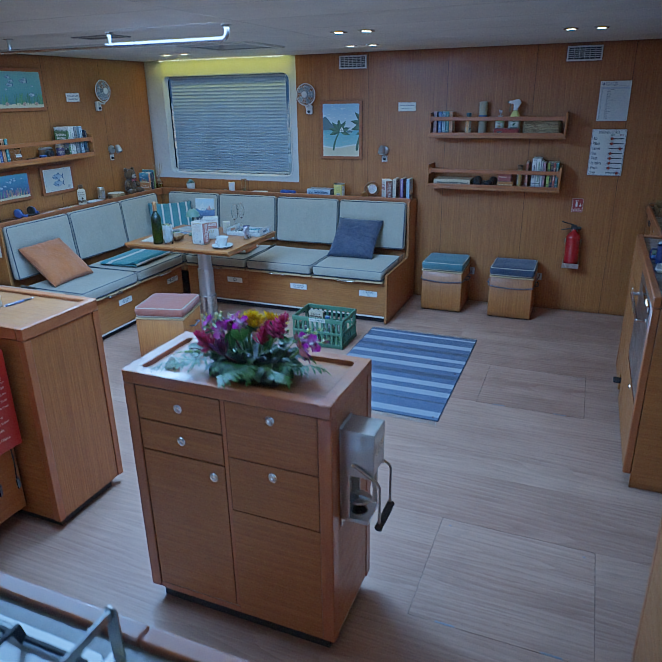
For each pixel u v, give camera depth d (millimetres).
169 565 2195
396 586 2313
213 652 954
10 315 2514
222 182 6054
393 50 5025
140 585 2340
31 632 1007
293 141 5629
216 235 4691
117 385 3976
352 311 4589
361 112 5286
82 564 2451
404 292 5359
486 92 4871
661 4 2576
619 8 2679
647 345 2627
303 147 5610
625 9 2716
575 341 4541
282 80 5528
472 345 4488
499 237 5207
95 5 2321
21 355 2363
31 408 2446
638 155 4615
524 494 2828
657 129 4513
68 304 2636
